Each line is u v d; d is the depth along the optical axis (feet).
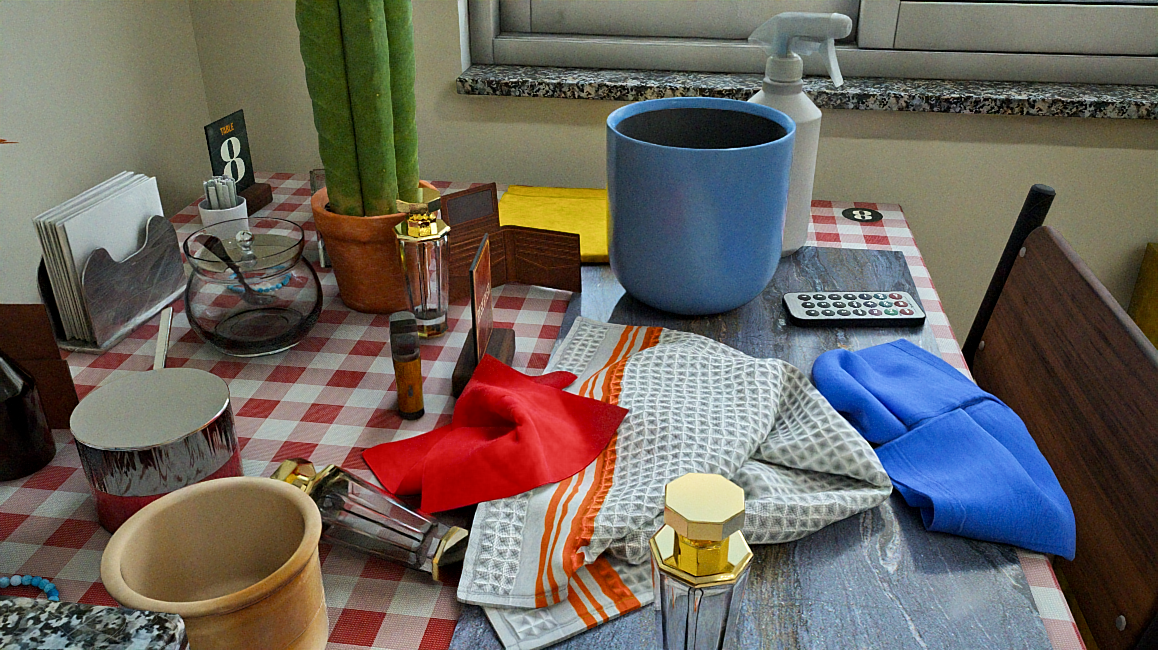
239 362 2.569
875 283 2.979
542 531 1.874
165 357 2.129
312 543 1.565
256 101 4.039
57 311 2.640
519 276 2.987
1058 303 2.618
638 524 1.823
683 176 2.482
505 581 1.793
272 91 4.008
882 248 3.246
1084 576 2.205
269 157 4.149
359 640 1.705
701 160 2.453
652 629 1.714
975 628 1.719
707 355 2.322
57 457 2.192
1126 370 2.213
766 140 2.810
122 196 2.675
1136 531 2.043
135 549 1.608
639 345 2.598
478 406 2.208
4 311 2.148
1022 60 3.645
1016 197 3.753
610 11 3.912
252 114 4.069
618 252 2.720
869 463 2.001
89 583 1.834
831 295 2.834
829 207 3.585
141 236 2.770
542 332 2.718
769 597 1.784
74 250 2.519
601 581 1.807
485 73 3.816
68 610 1.198
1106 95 3.500
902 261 3.126
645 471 1.960
